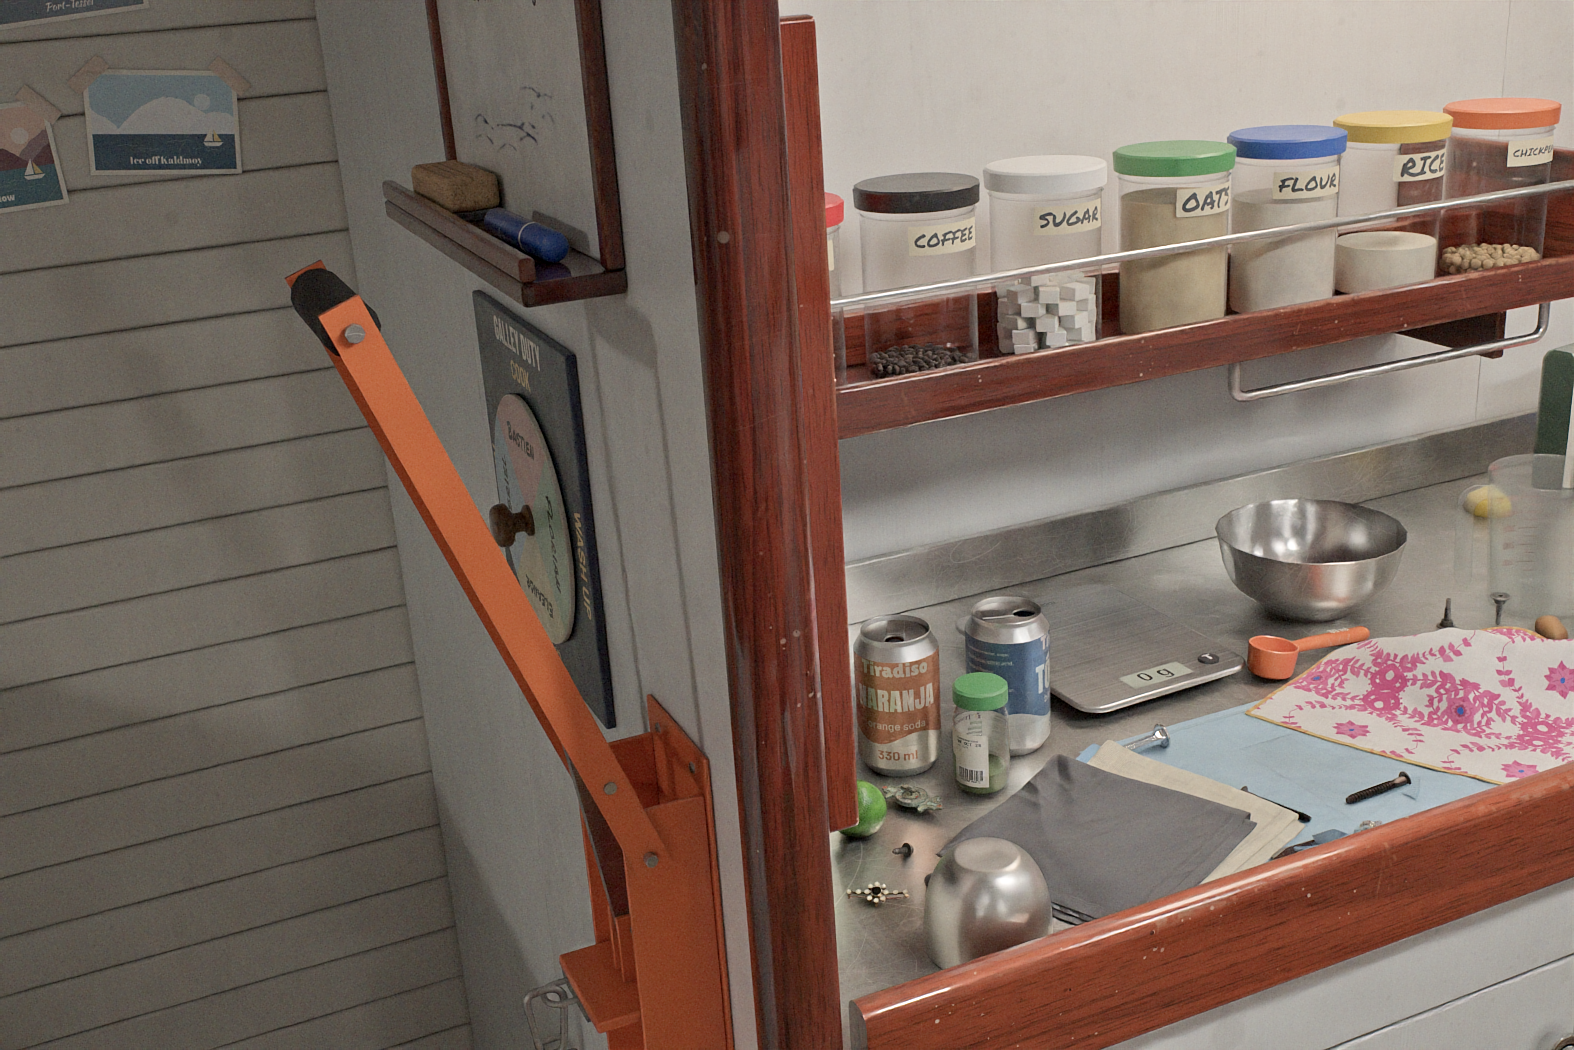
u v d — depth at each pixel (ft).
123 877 6.369
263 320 5.980
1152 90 5.106
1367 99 5.453
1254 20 5.184
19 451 5.773
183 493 6.043
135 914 6.431
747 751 2.882
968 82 4.843
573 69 3.102
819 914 3.011
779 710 2.848
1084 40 4.959
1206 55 5.149
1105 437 5.417
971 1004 3.235
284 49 5.745
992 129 4.920
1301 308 4.556
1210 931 3.449
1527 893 3.844
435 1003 7.089
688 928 3.338
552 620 4.037
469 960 6.845
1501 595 4.858
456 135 4.080
